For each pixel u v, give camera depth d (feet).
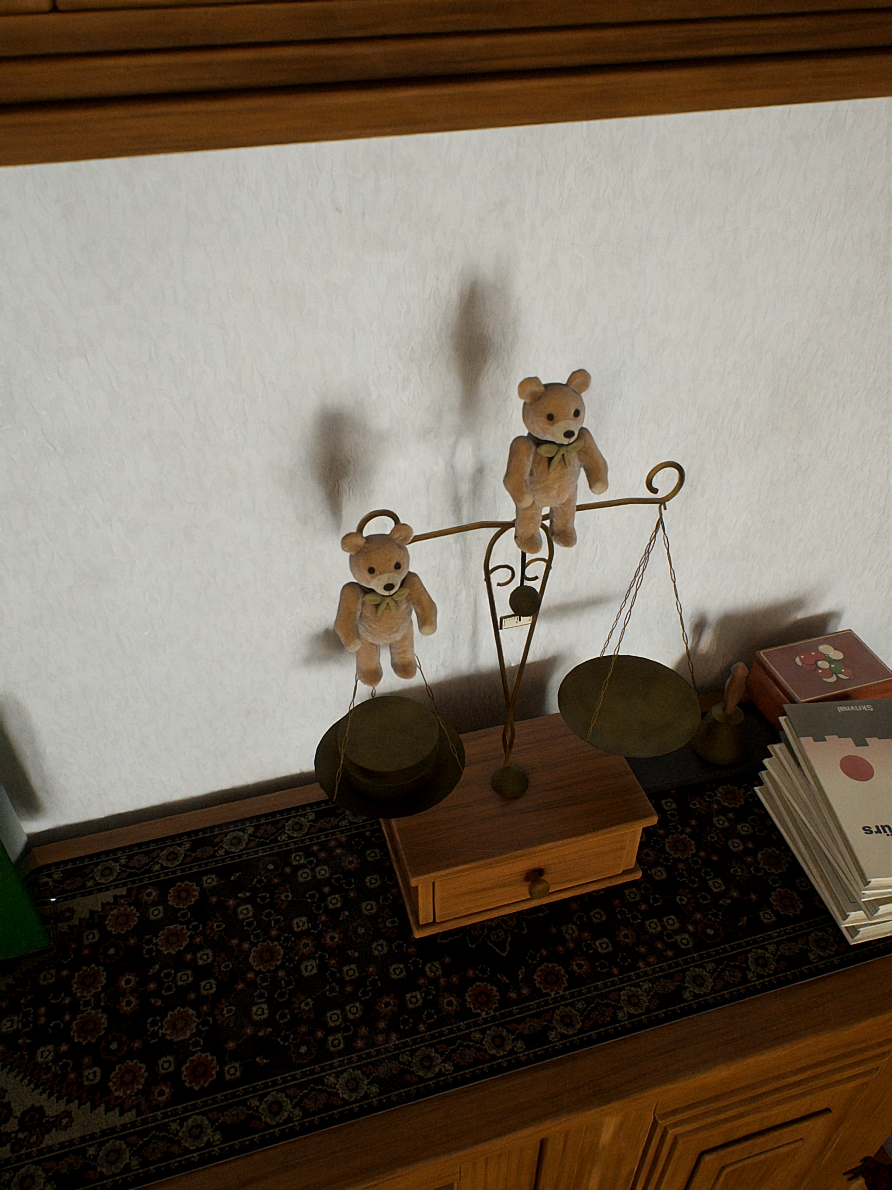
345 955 2.498
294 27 1.213
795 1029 2.353
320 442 2.287
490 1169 2.454
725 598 3.068
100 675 2.532
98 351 2.000
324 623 2.645
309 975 2.455
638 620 3.013
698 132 2.080
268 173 1.879
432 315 2.167
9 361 1.960
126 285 1.934
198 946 2.519
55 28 1.142
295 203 1.929
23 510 2.175
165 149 1.182
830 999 2.413
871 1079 2.797
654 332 2.366
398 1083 2.245
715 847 2.757
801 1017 2.377
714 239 2.253
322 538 2.464
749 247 2.294
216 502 2.307
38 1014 2.377
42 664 2.456
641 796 2.541
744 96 1.350
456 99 1.241
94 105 1.148
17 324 1.920
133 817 2.907
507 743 2.512
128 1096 2.224
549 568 2.158
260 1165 2.119
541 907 2.607
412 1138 2.162
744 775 2.963
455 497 2.505
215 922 2.574
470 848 2.414
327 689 2.807
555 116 1.292
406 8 1.235
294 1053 2.301
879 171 2.267
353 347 2.160
